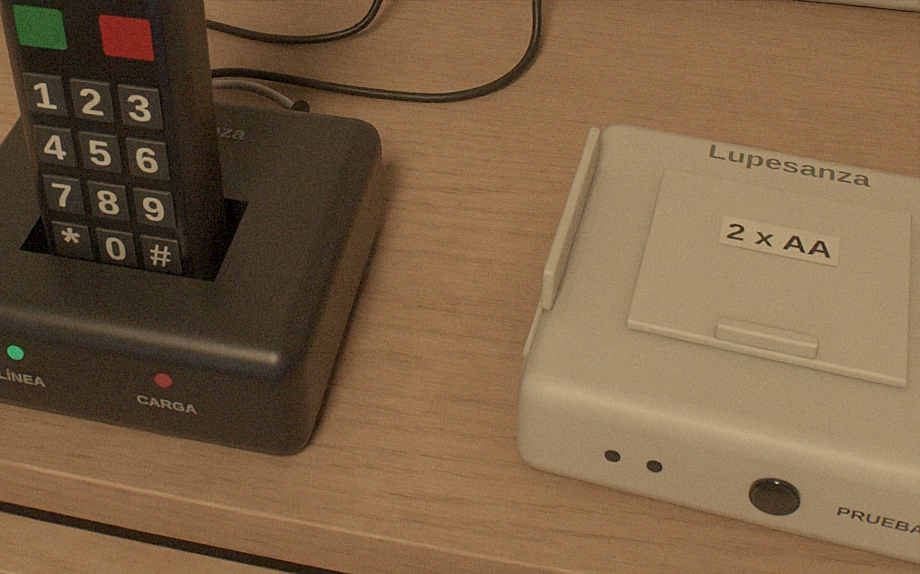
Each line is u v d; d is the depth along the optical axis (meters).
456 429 0.353
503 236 0.413
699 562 0.317
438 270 0.402
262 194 0.373
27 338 0.341
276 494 0.339
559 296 0.346
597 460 0.327
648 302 0.338
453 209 0.424
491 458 0.345
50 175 0.344
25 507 0.519
